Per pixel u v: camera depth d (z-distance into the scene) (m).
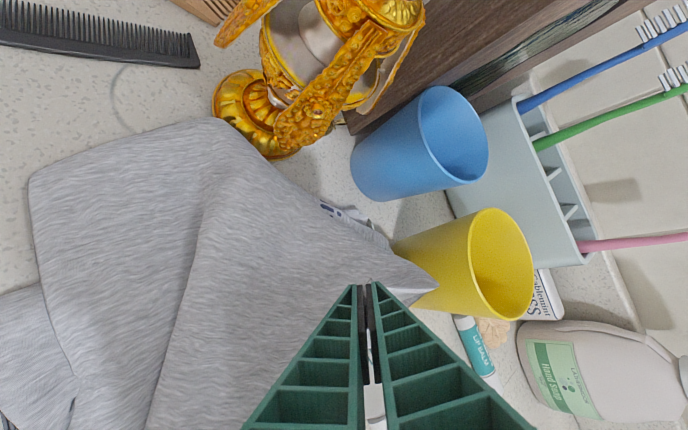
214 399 0.151
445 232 0.224
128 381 0.140
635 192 0.292
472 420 0.061
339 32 0.142
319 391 0.067
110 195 0.161
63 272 0.142
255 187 0.183
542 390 0.313
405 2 0.142
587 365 0.280
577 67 0.301
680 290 0.285
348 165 0.272
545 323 0.325
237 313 0.167
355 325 0.093
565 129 0.266
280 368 0.169
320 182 0.252
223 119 0.214
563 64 0.308
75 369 0.140
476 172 0.234
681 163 0.267
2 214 0.149
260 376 0.163
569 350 0.291
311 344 0.087
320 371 0.078
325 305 0.192
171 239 0.170
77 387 0.141
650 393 0.255
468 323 0.282
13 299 0.136
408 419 0.058
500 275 0.247
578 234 0.298
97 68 0.187
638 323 0.301
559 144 0.308
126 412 0.139
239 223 0.174
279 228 0.193
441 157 0.270
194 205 0.187
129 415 0.140
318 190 0.249
